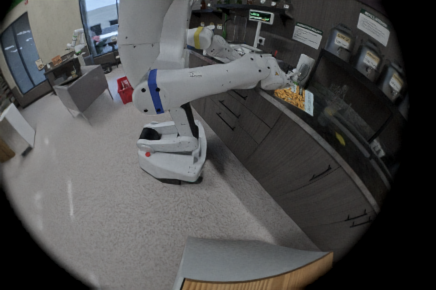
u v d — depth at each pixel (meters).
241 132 0.930
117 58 2.921
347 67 0.324
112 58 3.056
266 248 0.313
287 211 0.593
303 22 0.605
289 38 0.788
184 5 0.286
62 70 2.131
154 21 0.170
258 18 0.752
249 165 0.950
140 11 0.144
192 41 0.502
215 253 0.315
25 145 0.576
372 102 0.254
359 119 0.374
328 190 0.306
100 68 1.438
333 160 0.305
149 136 0.865
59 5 1.063
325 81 0.627
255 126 0.775
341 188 0.231
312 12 0.491
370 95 0.266
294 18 0.655
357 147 0.256
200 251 0.330
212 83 0.277
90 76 1.274
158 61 0.396
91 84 1.314
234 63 0.294
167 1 0.161
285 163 0.598
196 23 1.841
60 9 1.158
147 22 0.162
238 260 0.225
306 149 0.454
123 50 0.180
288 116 0.529
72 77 2.206
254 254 0.265
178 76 0.255
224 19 1.347
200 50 1.143
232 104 0.925
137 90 0.226
